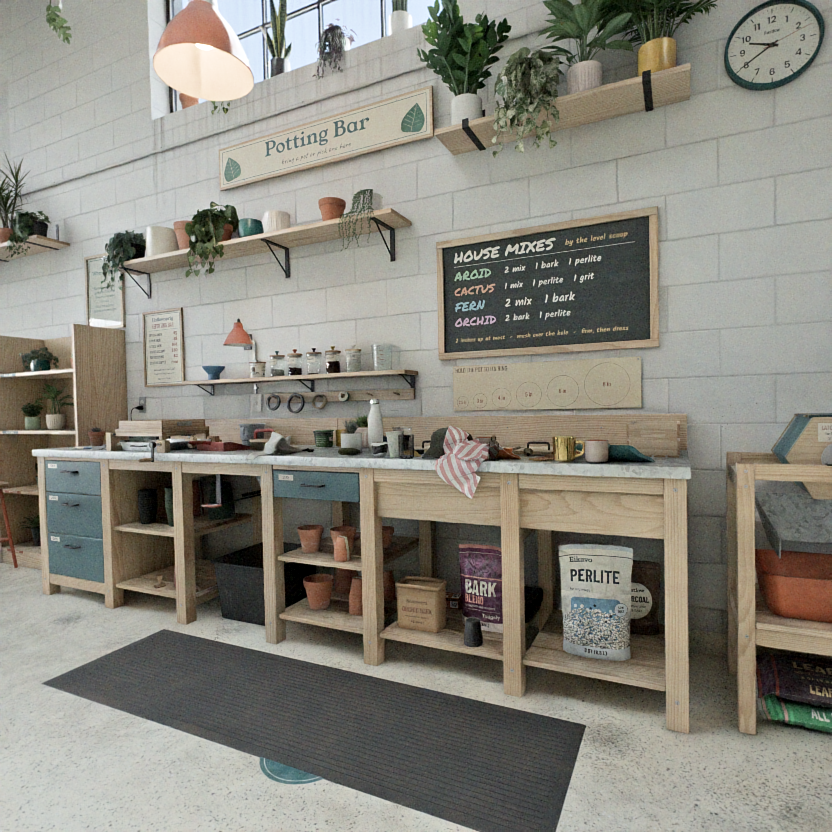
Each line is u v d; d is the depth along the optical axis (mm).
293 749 1774
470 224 2803
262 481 2581
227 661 2408
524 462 2012
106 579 3105
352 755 1739
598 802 1517
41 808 1540
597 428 2540
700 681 2158
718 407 2344
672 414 2400
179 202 3697
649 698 2043
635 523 1892
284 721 1937
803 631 1736
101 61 3994
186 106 3683
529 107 2334
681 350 2399
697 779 1601
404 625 2386
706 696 2048
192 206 3646
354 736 1839
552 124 2530
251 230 3204
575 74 2346
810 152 2175
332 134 3103
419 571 2996
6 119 4531
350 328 3139
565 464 1945
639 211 2432
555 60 2339
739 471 1798
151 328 3845
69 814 1515
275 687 2172
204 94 2615
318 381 3248
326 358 3062
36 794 1597
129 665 2390
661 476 1809
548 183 2625
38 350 4058
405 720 1927
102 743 1837
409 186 2946
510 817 1464
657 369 2443
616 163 2490
